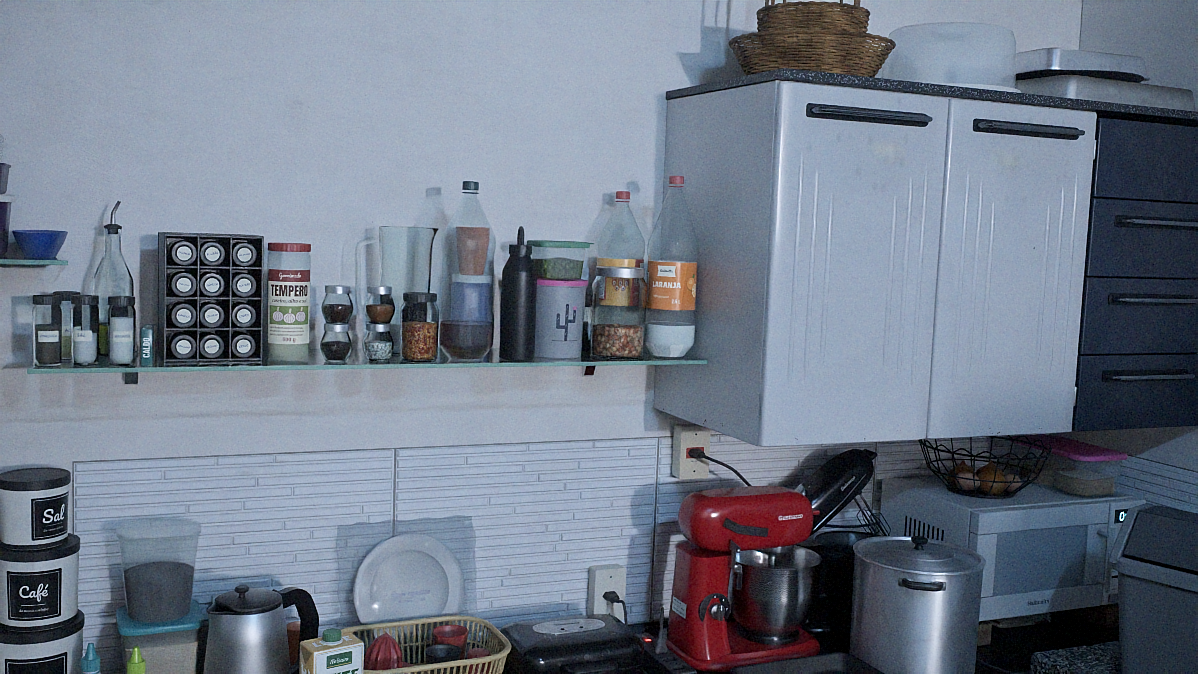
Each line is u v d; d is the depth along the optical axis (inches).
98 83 80.79
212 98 83.88
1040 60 97.95
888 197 86.34
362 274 89.56
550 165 94.80
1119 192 95.55
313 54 86.39
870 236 86.06
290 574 89.55
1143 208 96.82
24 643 75.20
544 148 94.44
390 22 88.41
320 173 87.50
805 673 91.12
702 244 92.53
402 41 88.93
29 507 75.22
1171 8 105.81
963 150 88.68
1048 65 97.24
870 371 87.34
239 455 87.11
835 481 101.46
